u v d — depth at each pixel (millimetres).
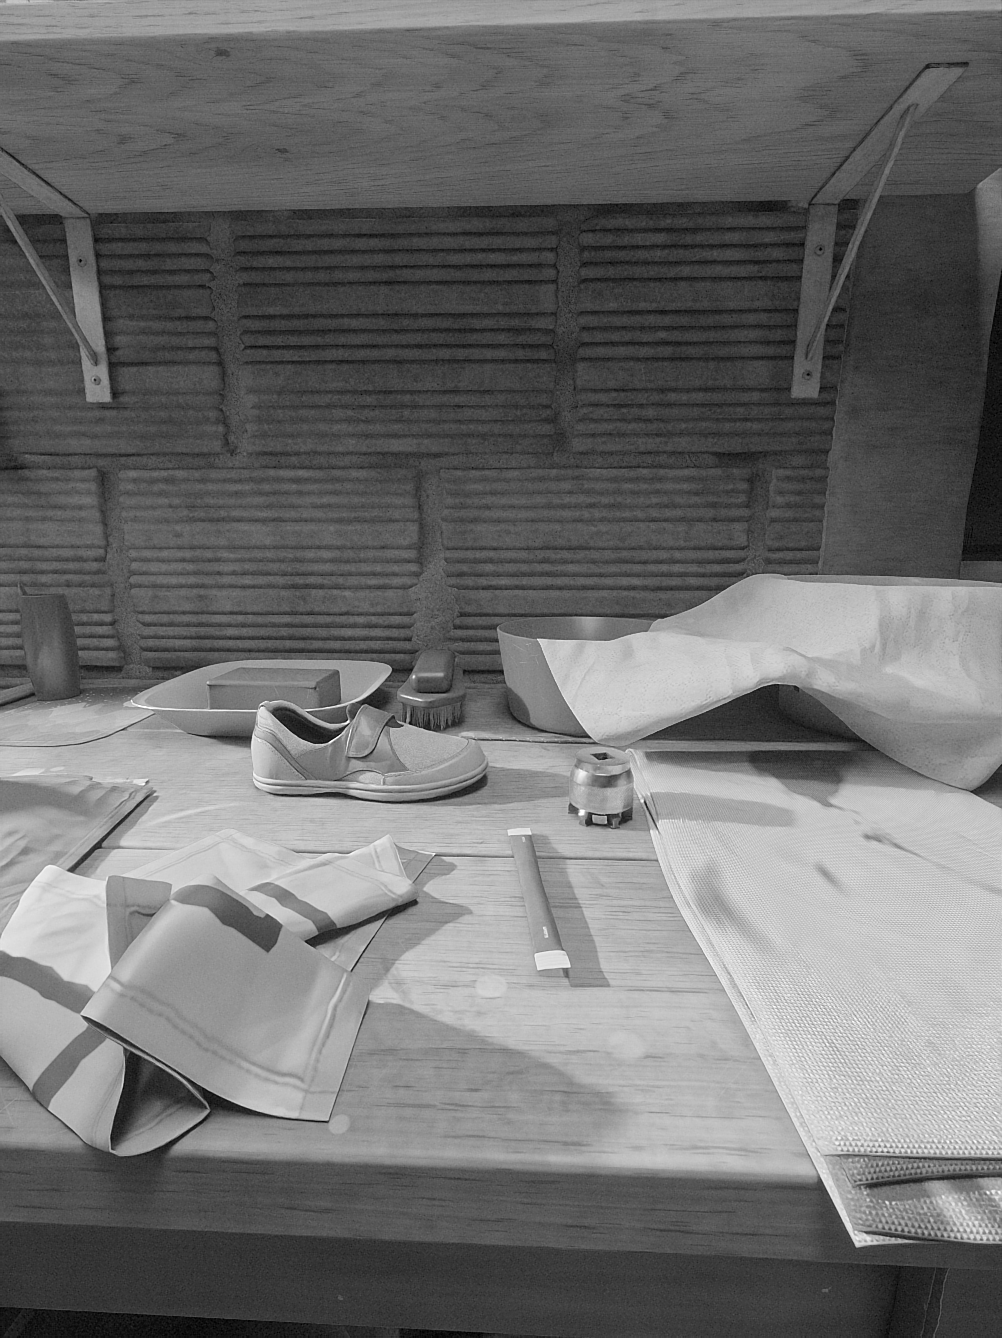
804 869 284
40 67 393
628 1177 156
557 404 600
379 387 597
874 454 578
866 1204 143
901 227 541
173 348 598
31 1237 232
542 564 626
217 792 382
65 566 644
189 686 556
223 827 336
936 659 400
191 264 582
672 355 581
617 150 476
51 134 459
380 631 645
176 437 616
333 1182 160
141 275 584
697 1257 221
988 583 493
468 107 429
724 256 562
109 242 580
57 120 443
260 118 440
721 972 223
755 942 229
